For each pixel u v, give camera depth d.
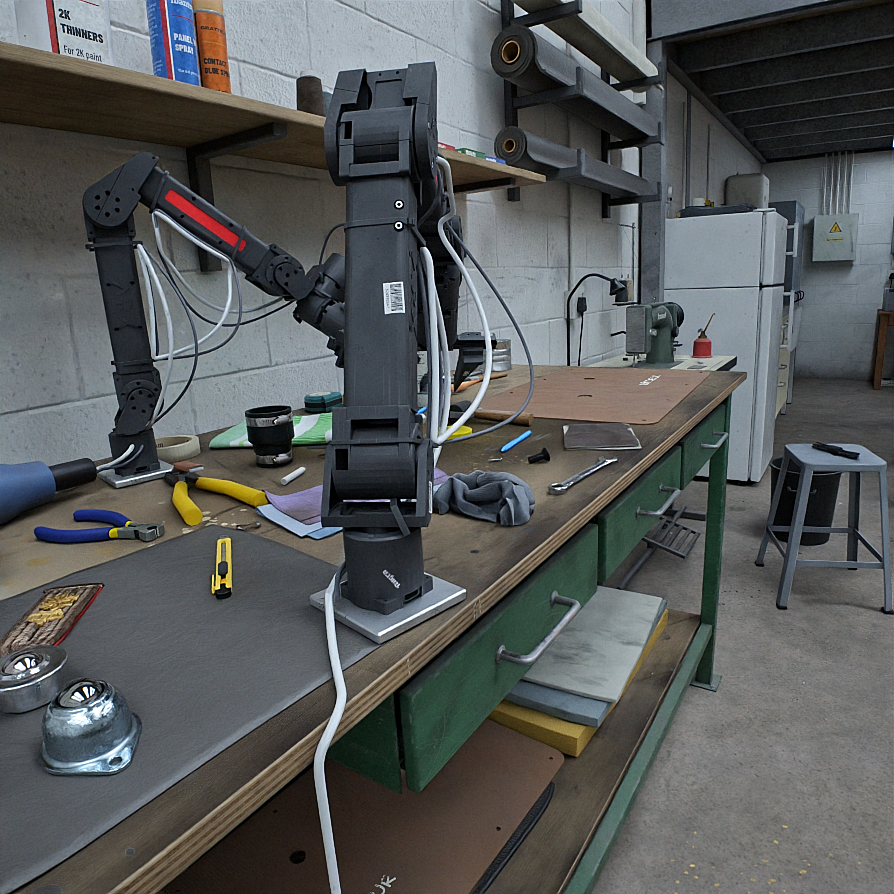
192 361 1.169
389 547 0.460
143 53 1.026
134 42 1.010
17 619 0.499
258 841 1.042
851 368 6.514
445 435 0.532
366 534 0.468
